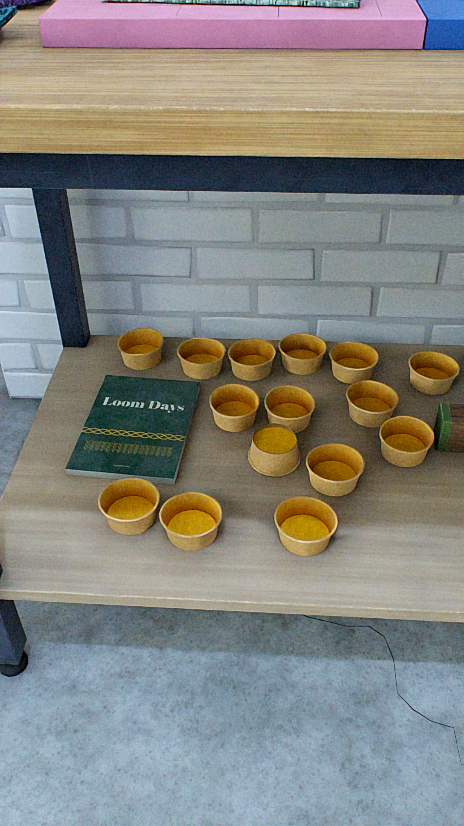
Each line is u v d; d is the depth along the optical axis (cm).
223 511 93.3
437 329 123.2
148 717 91.2
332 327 124.4
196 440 103.6
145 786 84.9
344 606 82.3
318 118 43.4
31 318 127.1
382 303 120.5
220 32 52.5
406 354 118.8
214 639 99.5
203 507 92.0
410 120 43.1
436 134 43.5
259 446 98.3
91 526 91.7
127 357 115.0
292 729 89.9
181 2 55.5
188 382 112.0
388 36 52.0
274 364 117.1
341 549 88.4
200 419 107.0
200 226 113.6
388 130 43.6
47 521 92.4
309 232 113.2
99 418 105.8
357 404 108.1
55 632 100.6
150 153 45.5
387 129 43.5
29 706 92.5
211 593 83.8
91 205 112.9
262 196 109.9
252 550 88.5
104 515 93.0
